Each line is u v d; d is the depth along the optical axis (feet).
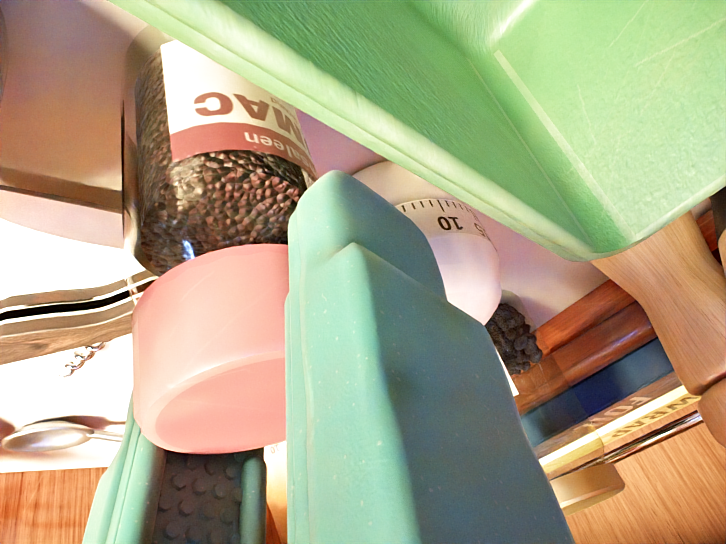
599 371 1.158
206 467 0.314
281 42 0.181
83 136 0.482
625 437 1.868
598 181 0.405
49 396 0.822
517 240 0.863
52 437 0.904
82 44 0.418
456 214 0.567
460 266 0.531
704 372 0.663
